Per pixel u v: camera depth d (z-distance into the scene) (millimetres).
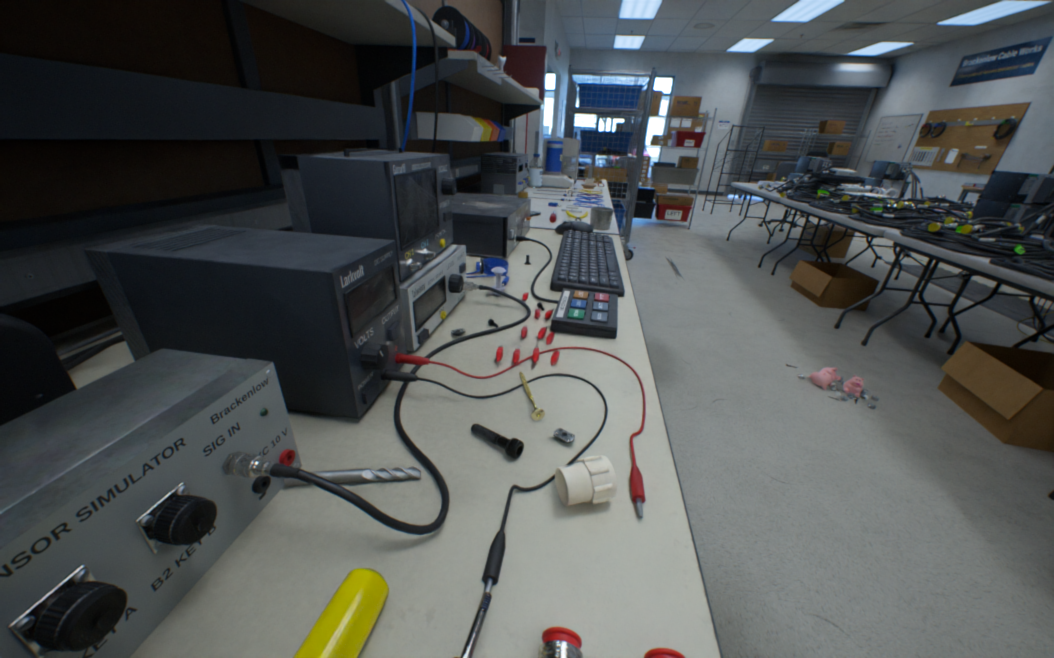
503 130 1612
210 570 244
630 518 292
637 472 320
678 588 248
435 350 490
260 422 273
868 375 2271
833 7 5645
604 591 244
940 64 7156
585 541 274
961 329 2953
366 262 353
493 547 256
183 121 546
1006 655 1017
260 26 748
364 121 969
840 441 1739
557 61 7062
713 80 9097
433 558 257
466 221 851
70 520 172
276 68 795
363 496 298
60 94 419
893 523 1365
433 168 513
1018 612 1116
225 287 324
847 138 9152
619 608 235
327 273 305
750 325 2828
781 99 9025
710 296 3331
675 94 9325
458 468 327
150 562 208
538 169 2065
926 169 7206
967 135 6463
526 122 5700
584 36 8043
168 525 201
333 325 326
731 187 9949
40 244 425
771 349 2505
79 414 220
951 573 1211
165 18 587
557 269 770
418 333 492
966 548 1291
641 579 252
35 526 160
